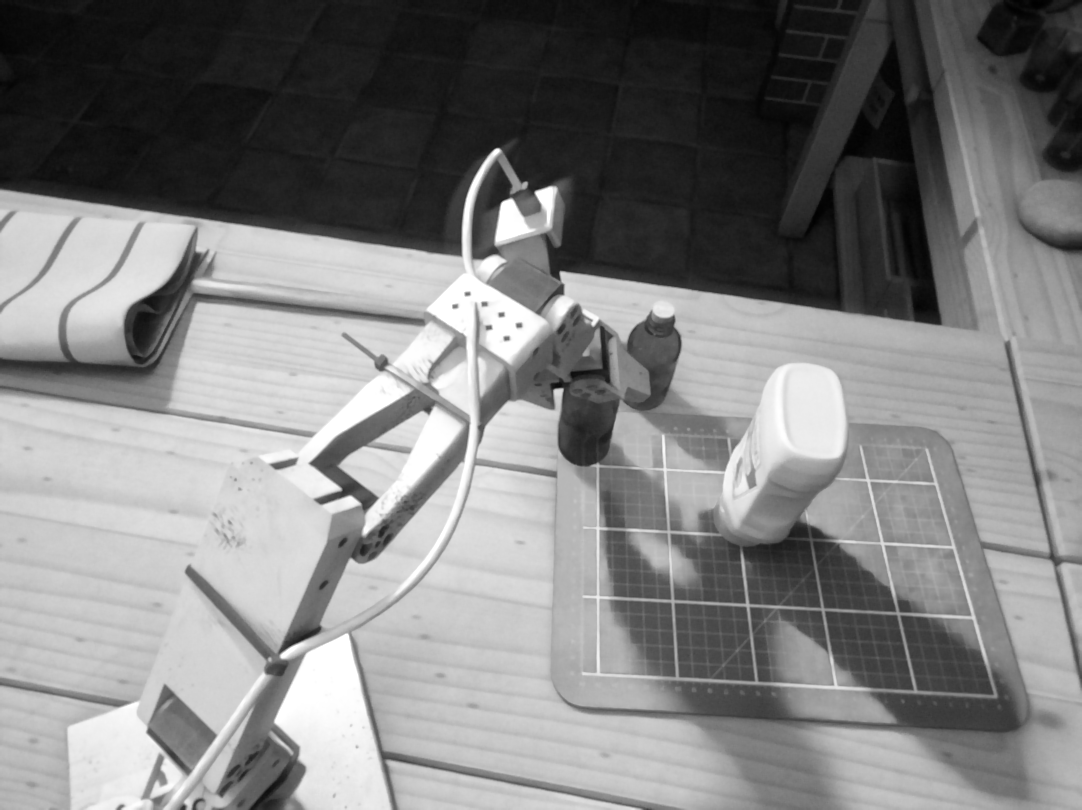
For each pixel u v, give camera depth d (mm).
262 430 565
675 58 2328
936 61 978
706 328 628
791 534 524
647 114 2173
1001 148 862
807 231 1925
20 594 491
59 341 555
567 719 457
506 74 2263
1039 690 474
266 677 275
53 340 555
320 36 2346
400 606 493
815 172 1735
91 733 438
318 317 624
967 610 497
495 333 330
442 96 2195
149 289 588
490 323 333
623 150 2082
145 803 332
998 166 845
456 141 2085
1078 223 755
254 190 1957
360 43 2331
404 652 477
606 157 2073
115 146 2037
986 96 916
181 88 2184
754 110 2194
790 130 2154
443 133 2103
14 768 435
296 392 583
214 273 648
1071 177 837
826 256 1877
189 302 630
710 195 1991
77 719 450
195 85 2194
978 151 858
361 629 484
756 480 434
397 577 503
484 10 2450
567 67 2289
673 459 554
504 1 2482
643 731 454
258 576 282
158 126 2090
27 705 454
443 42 2345
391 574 504
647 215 1943
